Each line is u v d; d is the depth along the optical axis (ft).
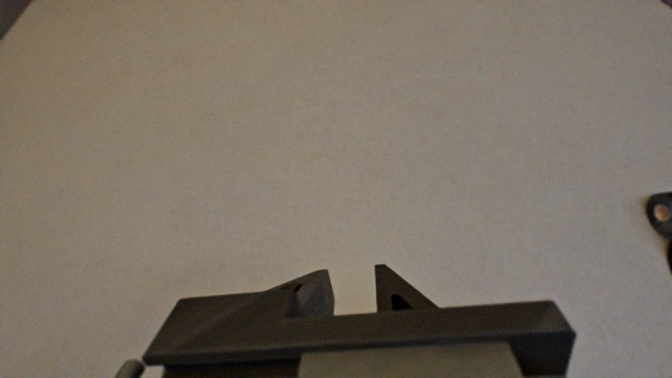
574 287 1.159
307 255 1.373
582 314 1.124
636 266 1.149
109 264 1.523
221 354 0.222
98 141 1.827
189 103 1.813
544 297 1.163
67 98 2.007
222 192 1.561
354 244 1.355
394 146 1.491
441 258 1.274
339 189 1.460
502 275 1.214
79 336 1.417
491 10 1.685
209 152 1.663
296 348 0.214
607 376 1.050
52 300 1.505
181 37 2.033
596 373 1.058
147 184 1.657
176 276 1.442
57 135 1.902
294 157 1.563
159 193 1.623
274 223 1.454
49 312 1.485
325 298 0.372
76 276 1.530
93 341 1.397
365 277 1.298
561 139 1.367
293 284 0.356
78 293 1.495
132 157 1.740
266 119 1.678
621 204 1.233
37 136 1.929
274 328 0.228
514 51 1.568
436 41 1.672
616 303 1.119
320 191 1.472
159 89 1.896
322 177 1.497
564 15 1.594
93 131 1.863
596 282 1.153
